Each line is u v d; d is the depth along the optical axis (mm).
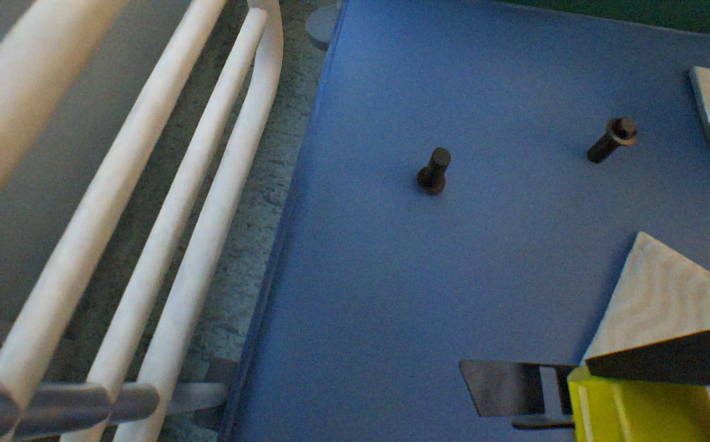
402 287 370
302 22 1301
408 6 579
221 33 1264
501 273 374
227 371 432
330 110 486
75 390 178
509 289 366
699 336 144
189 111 1112
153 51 936
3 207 600
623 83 497
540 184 424
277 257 394
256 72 403
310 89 1155
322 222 406
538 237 392
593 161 434
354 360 337
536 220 402
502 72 509
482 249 388
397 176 433
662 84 495
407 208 413
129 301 225
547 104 481
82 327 805
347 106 484
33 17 140
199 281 299
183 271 302
